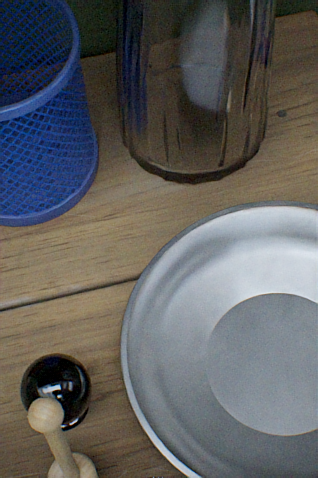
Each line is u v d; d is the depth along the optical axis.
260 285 0.438
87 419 0.411
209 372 0.418
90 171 0.466
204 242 0.434
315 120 0.490
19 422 0.412
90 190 0.472
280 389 0.413
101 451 0.404
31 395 0.381
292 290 0.437
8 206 0.446
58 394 0.379
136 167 0.478
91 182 0.470
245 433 0.402
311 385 0.414
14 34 0.503
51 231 0.461
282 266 0.440
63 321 0.436
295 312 0.432
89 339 0.431
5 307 0.443
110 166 0.479
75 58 0.392
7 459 0.403
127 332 0.403
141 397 0.392
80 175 0.456
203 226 0.432
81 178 0.473
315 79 0.503
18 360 0.427
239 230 0.438
